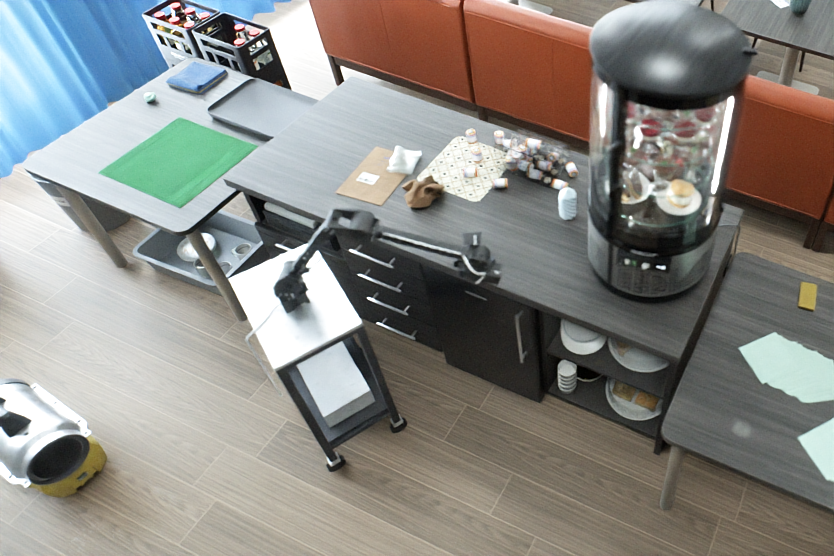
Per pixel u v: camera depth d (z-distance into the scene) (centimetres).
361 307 326.8
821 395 256.2
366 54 434.9
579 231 285.2
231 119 329.8
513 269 269.0
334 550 273.4
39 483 260.4
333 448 283.4
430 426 311.3
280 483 289.1
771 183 378.7
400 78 438.0
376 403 294.3
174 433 299.8
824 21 439.6
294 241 307.7
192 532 273.7
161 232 357.4
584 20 550.7
